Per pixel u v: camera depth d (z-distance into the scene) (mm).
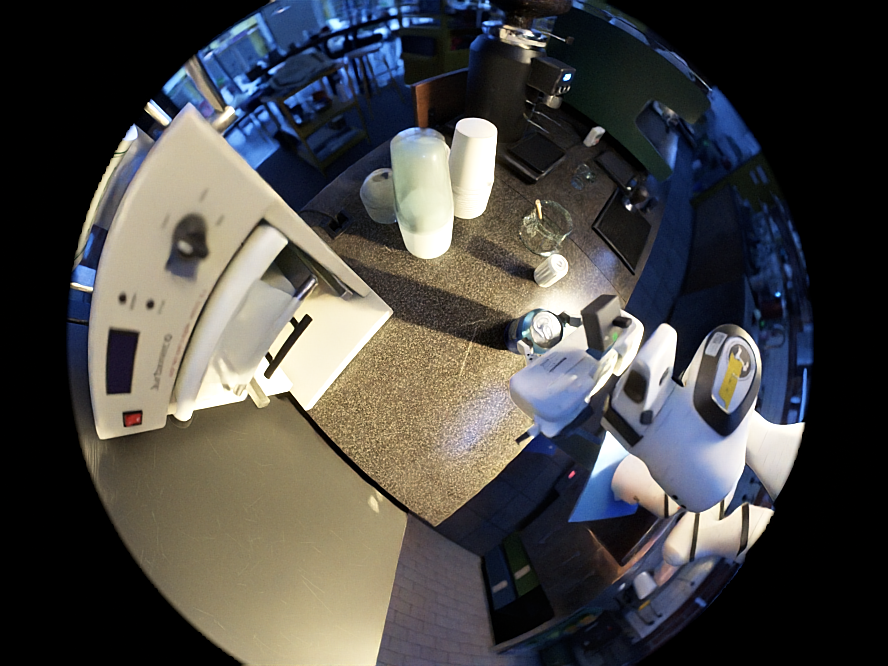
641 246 423
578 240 428
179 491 87
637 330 212
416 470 399
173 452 110
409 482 398
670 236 1399
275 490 218
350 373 412
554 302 419
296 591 108
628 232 420
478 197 364
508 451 401
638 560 375
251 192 86
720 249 828
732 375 75
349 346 375
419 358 413
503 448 401
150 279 50
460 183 330
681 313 1127
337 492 316
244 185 78
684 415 114
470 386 410
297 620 71
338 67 587
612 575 420
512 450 401
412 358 413
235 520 129
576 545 736
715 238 914
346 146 1287
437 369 412
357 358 413
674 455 107
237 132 1563
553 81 189
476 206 393
